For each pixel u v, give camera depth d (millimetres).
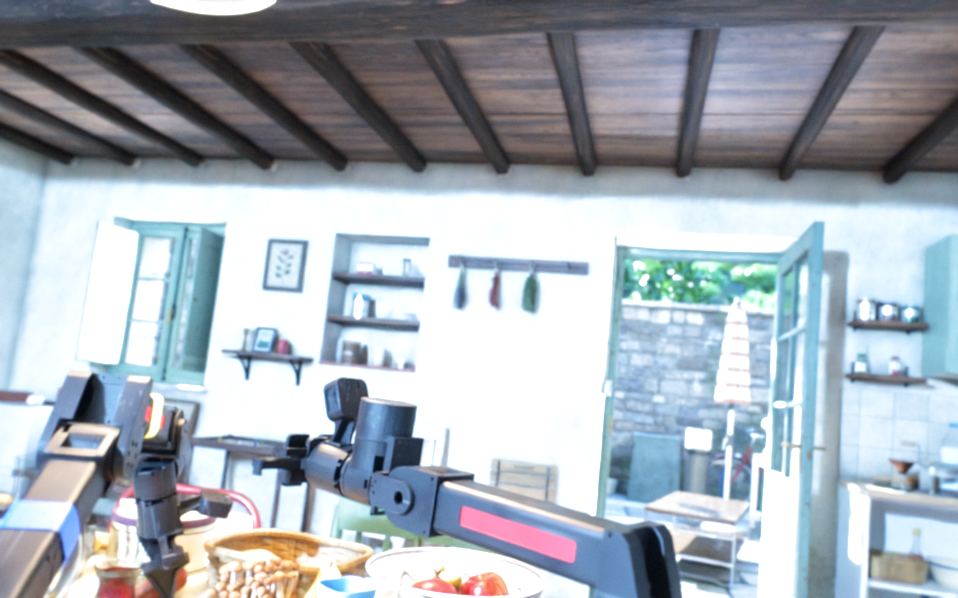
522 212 3905
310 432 4028
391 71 2931
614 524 577
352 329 4323
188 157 4261
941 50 2357
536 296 3828
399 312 4267
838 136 3137
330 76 2861
